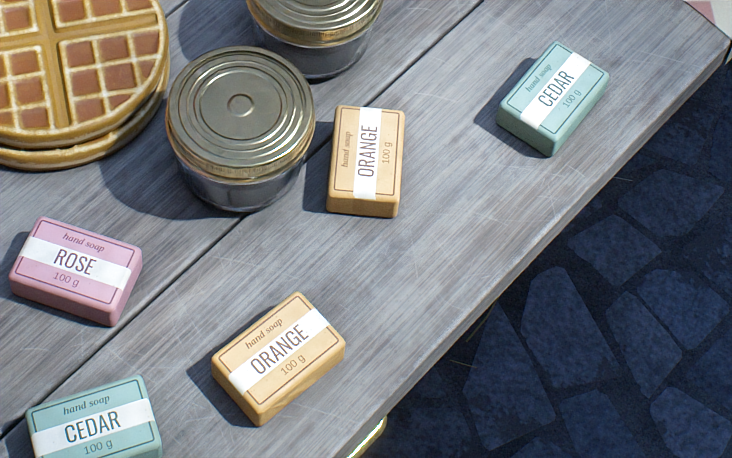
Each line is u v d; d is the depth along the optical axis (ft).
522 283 6.653
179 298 3.736
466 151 4.008
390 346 3.694
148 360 3.644
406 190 3.934
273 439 3.553
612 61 4.191
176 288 3.750
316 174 3.947
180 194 3.894
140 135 3.985
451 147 4.013
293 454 3.536
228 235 3.838
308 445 3.549
